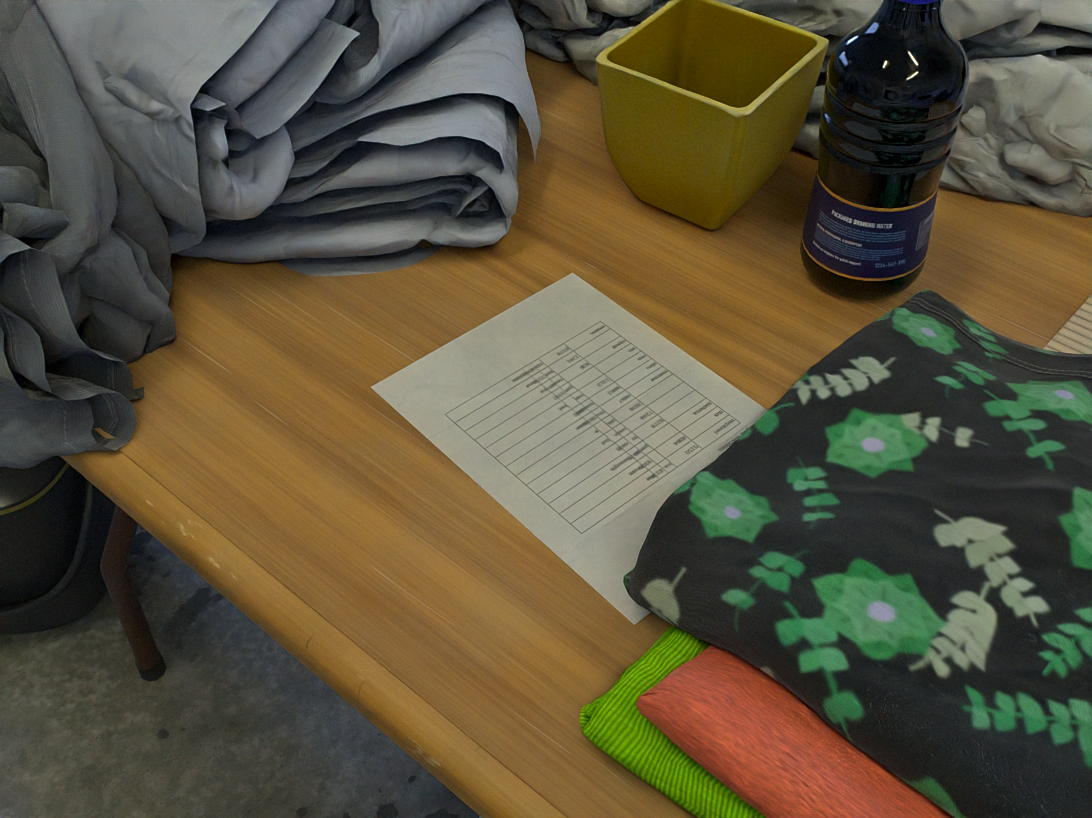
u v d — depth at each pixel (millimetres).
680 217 668
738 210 672
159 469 545
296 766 1290
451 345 599
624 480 536
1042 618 439
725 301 619
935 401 514
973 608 437
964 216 665
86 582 1394
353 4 647
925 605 435
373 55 657
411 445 553
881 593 437
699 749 403
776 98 599
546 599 492
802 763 394
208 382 584
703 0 654
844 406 515
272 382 583
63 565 1347
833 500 474
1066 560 455
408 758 1294
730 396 571
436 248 651
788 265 638
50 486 1273
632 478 536
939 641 424
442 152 617
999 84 629
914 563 449
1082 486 477
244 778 1281
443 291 628
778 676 419
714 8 652
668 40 660
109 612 1431
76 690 1359
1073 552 457
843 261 597
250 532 519
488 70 642
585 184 691
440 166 618
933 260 639
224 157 566
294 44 585
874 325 563
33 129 546
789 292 623
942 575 446
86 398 564
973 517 469
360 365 590
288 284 634
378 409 569
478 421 562
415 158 616
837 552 447
